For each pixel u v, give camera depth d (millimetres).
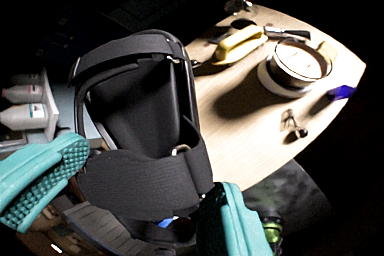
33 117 221
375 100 636
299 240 779
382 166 594
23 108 192
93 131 515
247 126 299
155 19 772
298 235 886
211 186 65
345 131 852
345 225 475
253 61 273
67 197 2374
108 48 59
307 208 370
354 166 816
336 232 483
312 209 362
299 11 678
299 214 381
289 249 713
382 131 629
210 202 64
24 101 241
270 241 260
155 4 577
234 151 313
